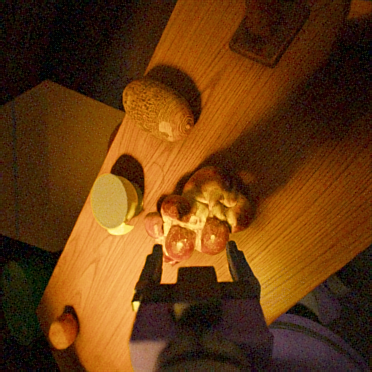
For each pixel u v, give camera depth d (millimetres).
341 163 249
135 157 439
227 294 147
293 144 276
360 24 201
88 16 2224
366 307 1038
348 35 222
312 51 261
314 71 261
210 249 283
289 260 283
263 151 297
